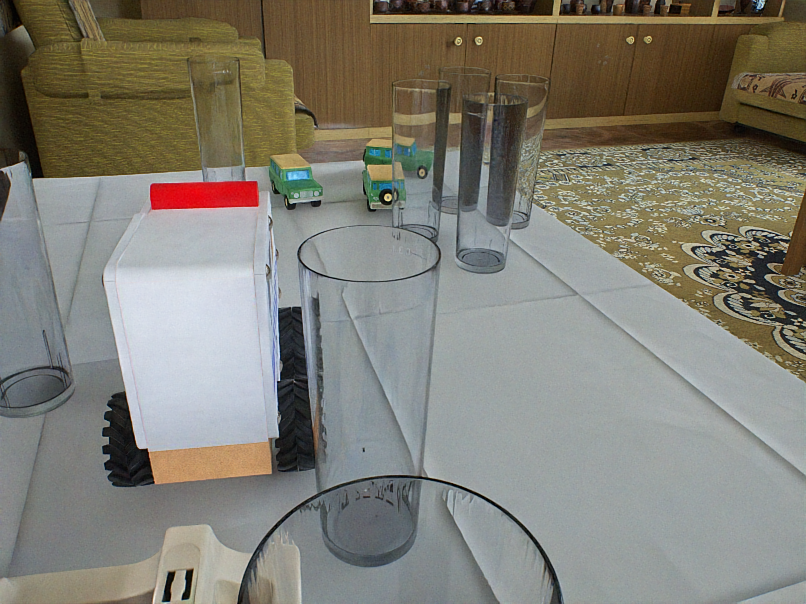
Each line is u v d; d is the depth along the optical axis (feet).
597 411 1.449
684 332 1.777
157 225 1.099
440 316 1.818
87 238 2.241
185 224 1.107
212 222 1.118
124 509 1.155
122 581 0.808
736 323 5.083
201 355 1.017
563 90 10.810
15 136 6.846
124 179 2.835
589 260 2.194
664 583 1.048
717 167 9.110
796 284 5.752
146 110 5.899
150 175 2.894
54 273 1.991
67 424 1.358
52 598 0.785
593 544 1.115
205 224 1.109
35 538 1.093
